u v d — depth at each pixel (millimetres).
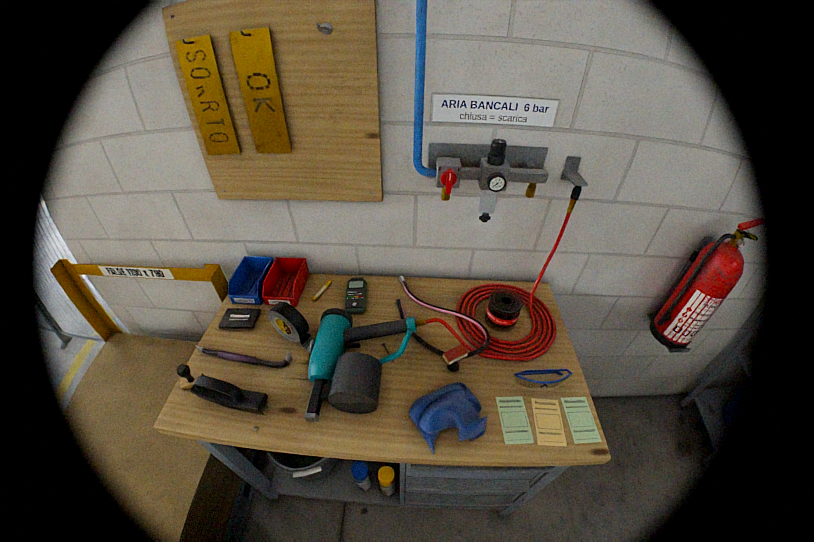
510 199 938
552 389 811
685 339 1049
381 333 855
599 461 681
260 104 775
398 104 783
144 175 942
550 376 840
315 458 1327
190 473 981
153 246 1141
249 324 956
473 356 891
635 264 1067
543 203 940
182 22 641
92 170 930
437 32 672
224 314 985
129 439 1046
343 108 776
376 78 726
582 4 603
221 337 937
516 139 821
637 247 1019
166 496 914
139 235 1108
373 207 984
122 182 960
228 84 742
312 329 964
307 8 632
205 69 717
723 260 853
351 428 741
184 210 1026
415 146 768
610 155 826
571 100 744
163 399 1182
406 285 1087
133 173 937
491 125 803
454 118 794
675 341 1070
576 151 828
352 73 721
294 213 1014
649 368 1492
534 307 1019
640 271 1086
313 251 1114
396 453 699
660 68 664
